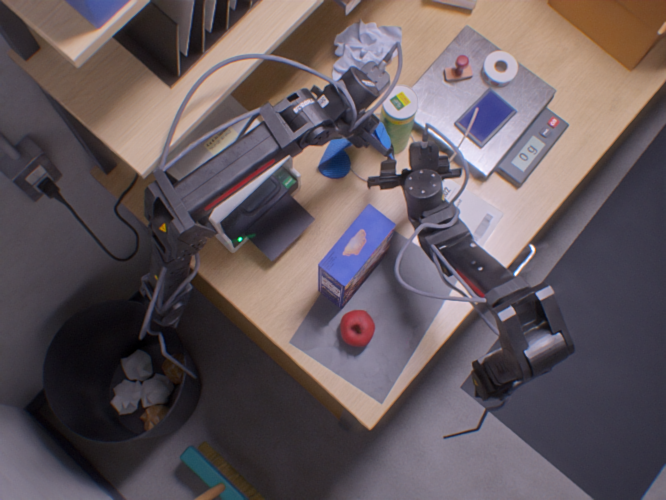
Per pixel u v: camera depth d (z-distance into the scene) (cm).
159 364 238.2
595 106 164.5
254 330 223.5
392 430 234.6
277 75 165.1
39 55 114.6
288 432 233.9
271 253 149.0
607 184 256.1
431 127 128.3
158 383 229.1
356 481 230.6
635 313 244.2
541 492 230.7
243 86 164.3
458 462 232.5
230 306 225.2
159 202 117.9
